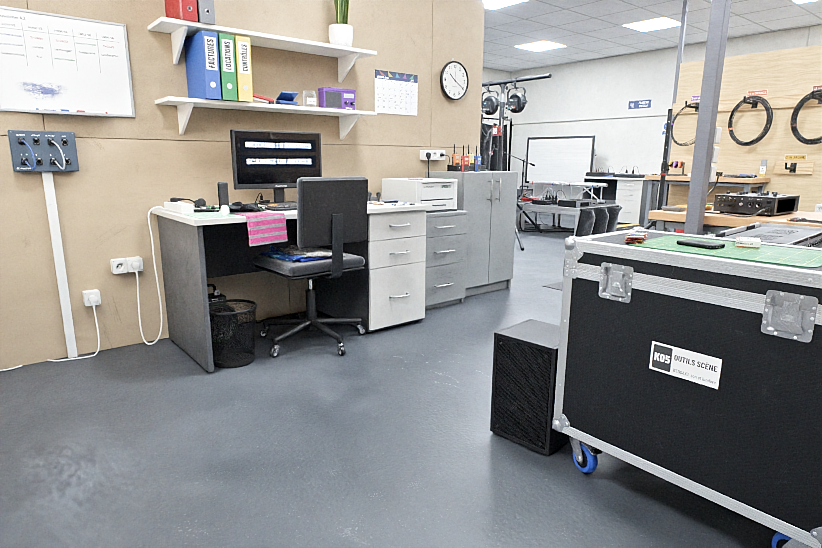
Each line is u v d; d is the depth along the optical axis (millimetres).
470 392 2358
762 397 1282
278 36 2897
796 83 4792
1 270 2507
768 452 1288
